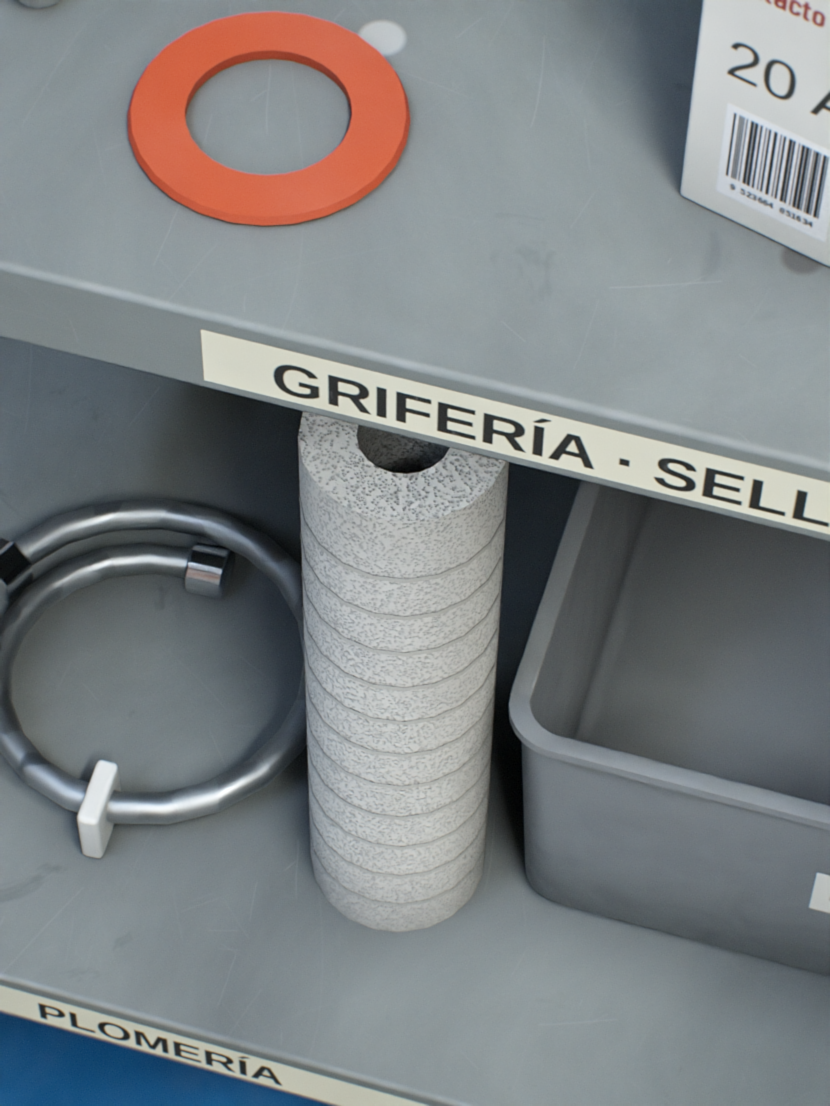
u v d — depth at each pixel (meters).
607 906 1.124
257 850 1.151
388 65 0.820
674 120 0.814
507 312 0.779
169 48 0.822
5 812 1.159
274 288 0.782
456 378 0.769
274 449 1.251
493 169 0.805
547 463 0.784
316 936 1.132
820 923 1.088
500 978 1.123
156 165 0.800
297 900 1.140
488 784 1.102
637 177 0.804
